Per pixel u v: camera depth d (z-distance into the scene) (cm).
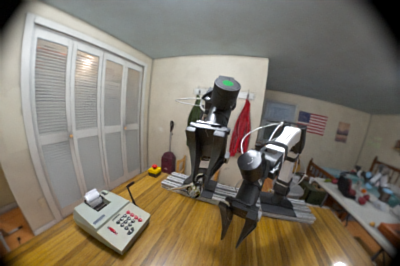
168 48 154.4
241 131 167.9
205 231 46.9
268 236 44.4
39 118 73.4
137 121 203.2
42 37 55.3
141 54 168.0
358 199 72.1
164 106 208.6
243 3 64.8
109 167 163.7
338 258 28.6
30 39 46.9
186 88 189.4
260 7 64.8
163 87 201.3
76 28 76.0
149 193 66.7
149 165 249.4
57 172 94.7
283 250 37.1
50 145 86.4
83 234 33.8
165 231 44.6
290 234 44.4
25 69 51.8
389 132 153.0
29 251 19.7
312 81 170.5
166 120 213.3
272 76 203.5
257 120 167.1
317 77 149.9
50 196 85.4
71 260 23.9
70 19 67.4
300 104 278.8
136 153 217.0
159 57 187.5
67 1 50.5
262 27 86.8
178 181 76.6
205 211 58.8
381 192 61.5
